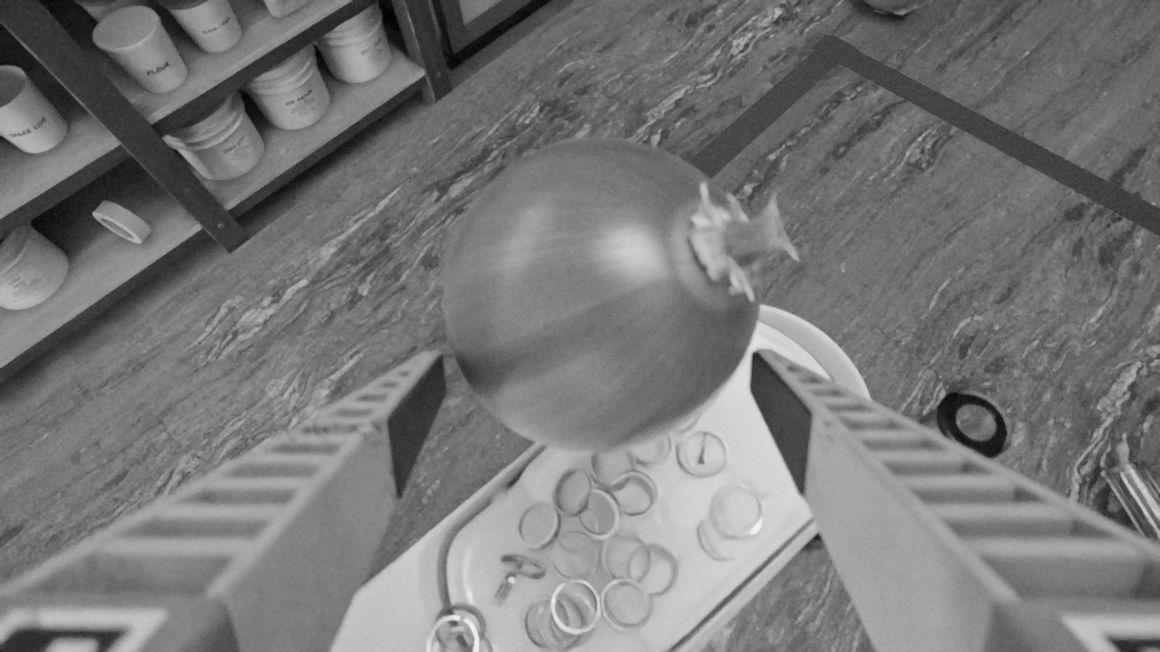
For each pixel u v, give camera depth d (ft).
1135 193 1.969
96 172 4.245
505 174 0.478
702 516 0.835
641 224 0.405
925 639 0.250
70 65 3.718
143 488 1.702
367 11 5.161
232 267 2.010
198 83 4.361
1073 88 2.172
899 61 2.269
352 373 1.824
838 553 0.339
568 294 0.402
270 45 4.537
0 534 1.665
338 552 0.313
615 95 2.262
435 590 0.869
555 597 0.817
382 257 1.999
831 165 2.075
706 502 0.838
